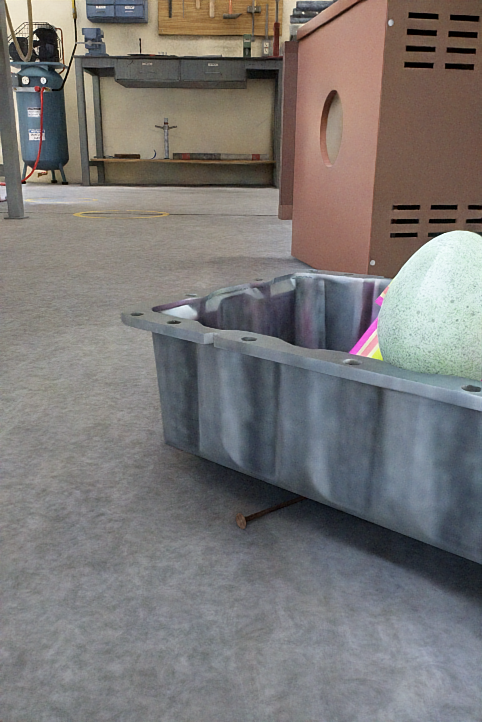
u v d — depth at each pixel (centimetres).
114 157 473.5
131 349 70.8
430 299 27.3
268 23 487.1
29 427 50.1
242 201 319.1
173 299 41.4
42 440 47.9
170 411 39.1
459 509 28.5
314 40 114.1
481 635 28.7
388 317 28.9
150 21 488.8
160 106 507.8
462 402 25.4
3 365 64.9
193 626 29.0
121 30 490.8
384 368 28.1
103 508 38.7
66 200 312.1
